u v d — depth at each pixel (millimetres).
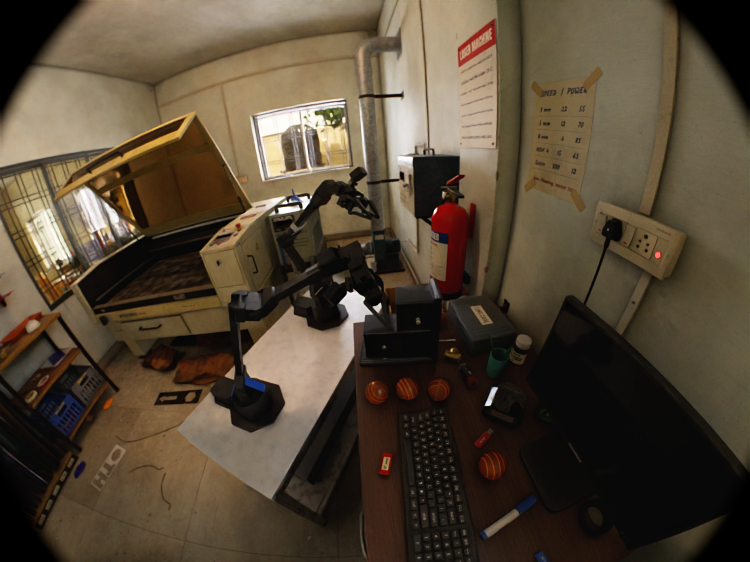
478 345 691
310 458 920
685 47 117
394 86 2050
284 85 2591
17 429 637
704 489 105
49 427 763
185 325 1581
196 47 1755
